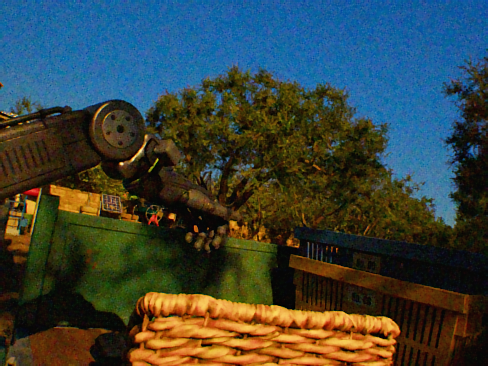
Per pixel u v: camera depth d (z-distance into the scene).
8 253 4.723
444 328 0.811
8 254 4.658
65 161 0.368
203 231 0.536
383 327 0.470
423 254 0.868
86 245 0.968
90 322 0.966
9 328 2.321
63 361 0.735
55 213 0.906
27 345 0.769
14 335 0.834
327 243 1.112
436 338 0.830
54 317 0.917
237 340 0.412
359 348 0.456
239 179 23.751
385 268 0.964
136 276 1.041
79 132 0.378
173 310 0.396
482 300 0.834
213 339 0.406
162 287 1.084
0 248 2.751
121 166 0.412
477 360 0.917
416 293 0.861
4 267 3.912
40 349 0.766
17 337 0.798
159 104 10.272
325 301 1.114
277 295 1.318
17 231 6.542
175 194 0.463
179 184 0.466
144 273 1.054
